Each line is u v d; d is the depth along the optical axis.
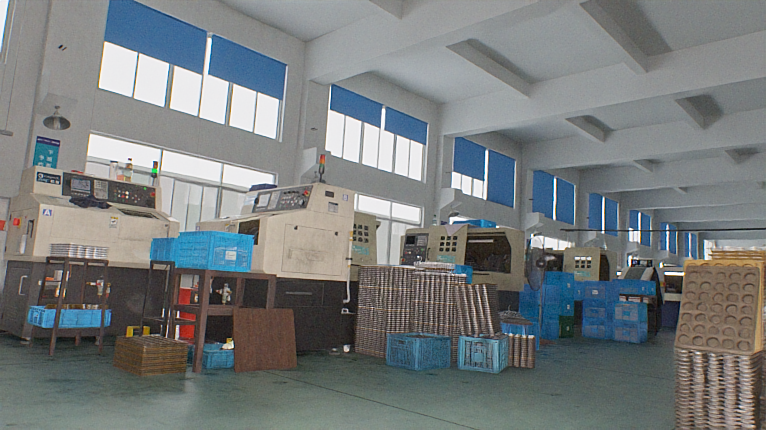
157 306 4.765
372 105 16.405
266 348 3.581
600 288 8.005
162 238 4.322
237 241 3.760
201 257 3.472
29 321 3.816
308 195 4.455
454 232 7.169
